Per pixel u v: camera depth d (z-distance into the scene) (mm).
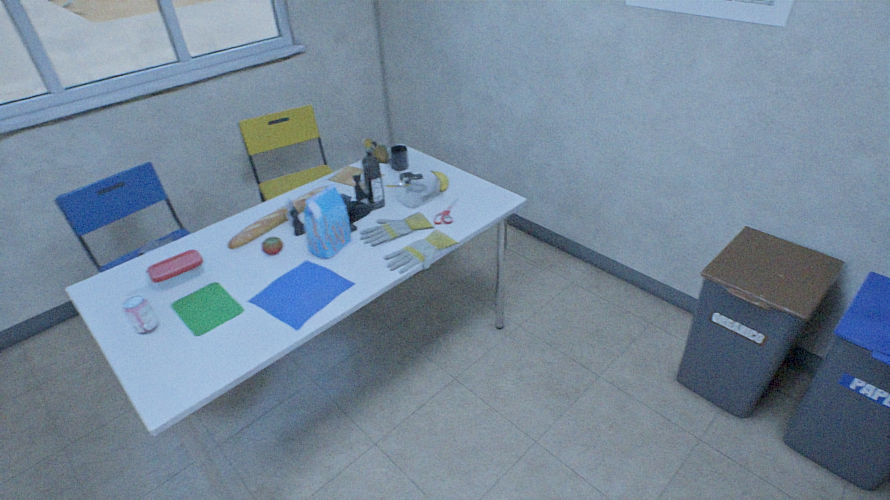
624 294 2689
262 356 1473
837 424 1775
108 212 2263
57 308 2653
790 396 2150
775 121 1907
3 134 2217
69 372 2418
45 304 2607
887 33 1578
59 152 2384
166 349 1510
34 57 2204
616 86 2302
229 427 2142
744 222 2161
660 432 2042
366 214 2046
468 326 2551
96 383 2358
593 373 2288
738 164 2072
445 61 3007
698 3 1911
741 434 2020
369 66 3382
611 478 1899
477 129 3070
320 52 3096
